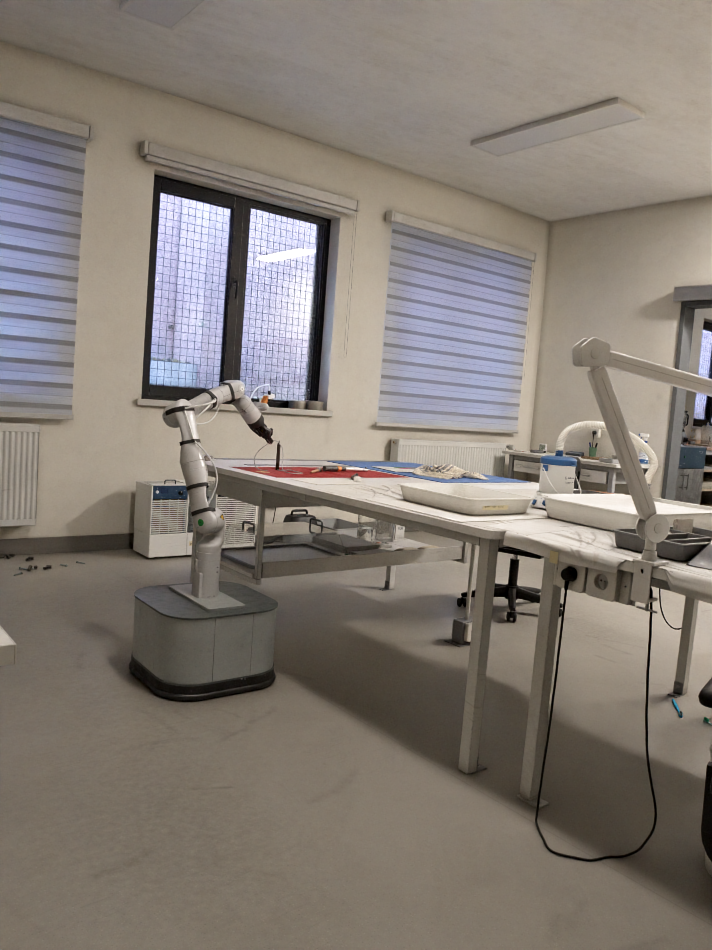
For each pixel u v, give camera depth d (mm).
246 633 2678
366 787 2084
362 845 1800
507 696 2849
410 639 3478
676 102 4334
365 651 3260
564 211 6875
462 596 4099
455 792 2091
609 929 1545
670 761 2372
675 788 2191
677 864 1798
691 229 6140
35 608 3497
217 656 2616
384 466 3956
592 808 2048
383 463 4162
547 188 6227
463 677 3024
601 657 3406
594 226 6878
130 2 3587
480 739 2450
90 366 4705
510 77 4210
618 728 2612
